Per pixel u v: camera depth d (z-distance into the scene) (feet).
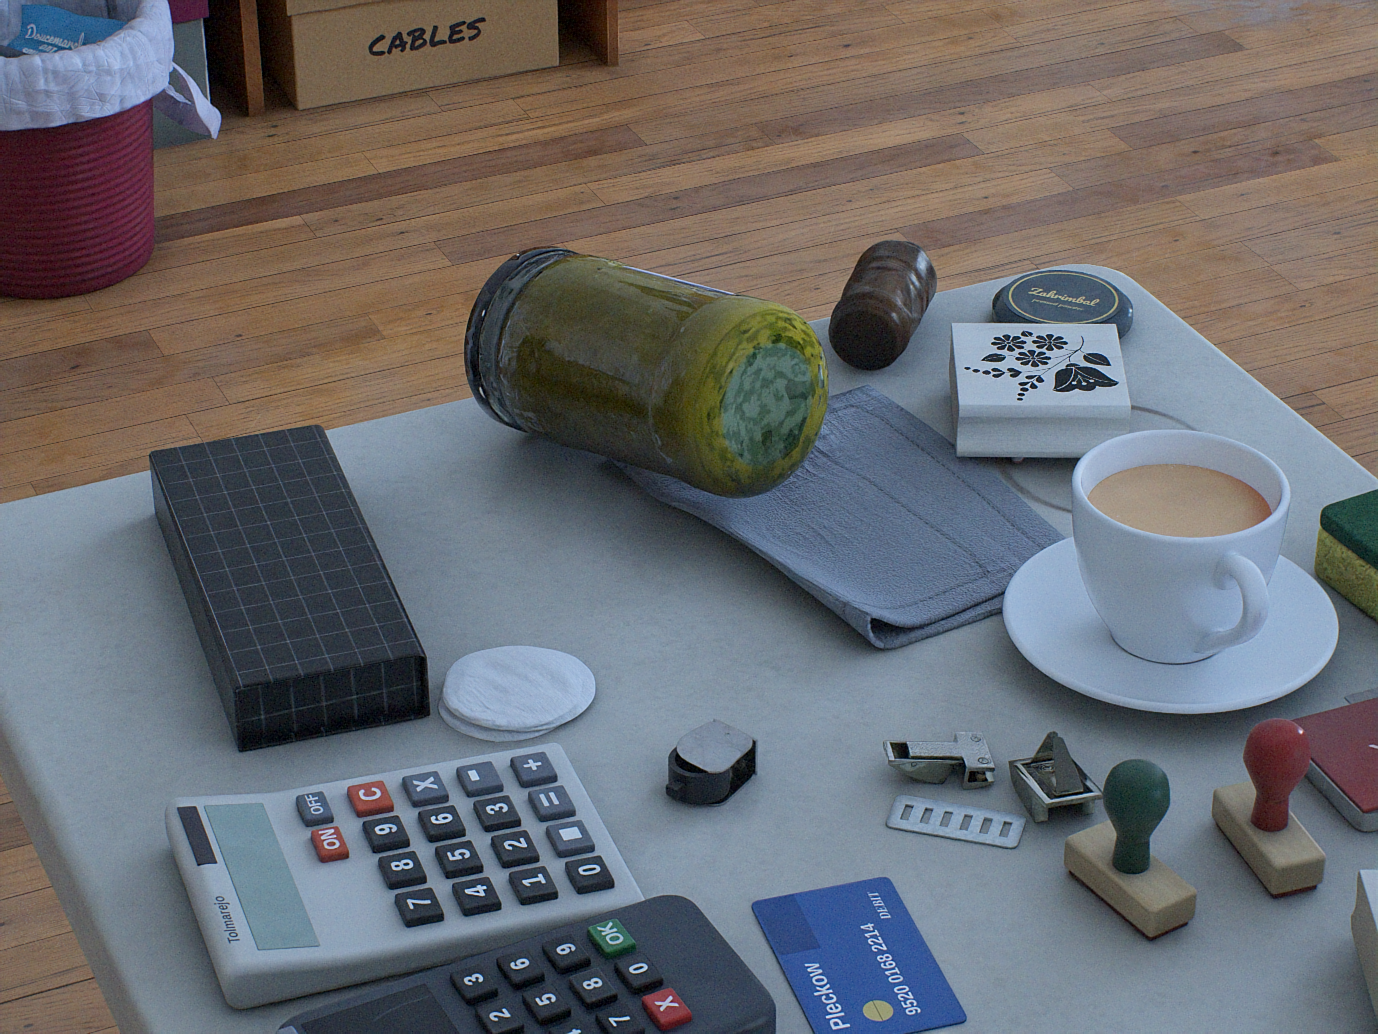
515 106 11.660
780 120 11.545
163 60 10.191
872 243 10.733
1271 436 4.884
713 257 10.655
